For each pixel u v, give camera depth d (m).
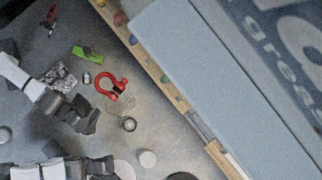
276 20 0.761
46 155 2.126
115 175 1.926
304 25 0.691
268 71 0.985
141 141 2.150
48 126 2.123
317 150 1.071
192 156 2.168
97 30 2.087
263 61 0.955
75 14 2.075
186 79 1.103
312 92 0.840
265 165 1.134
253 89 1.113
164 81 1.675
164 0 1.081
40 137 2.127
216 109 1.114
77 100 1.781
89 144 2.140
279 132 1.127
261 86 1.094
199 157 2.170
